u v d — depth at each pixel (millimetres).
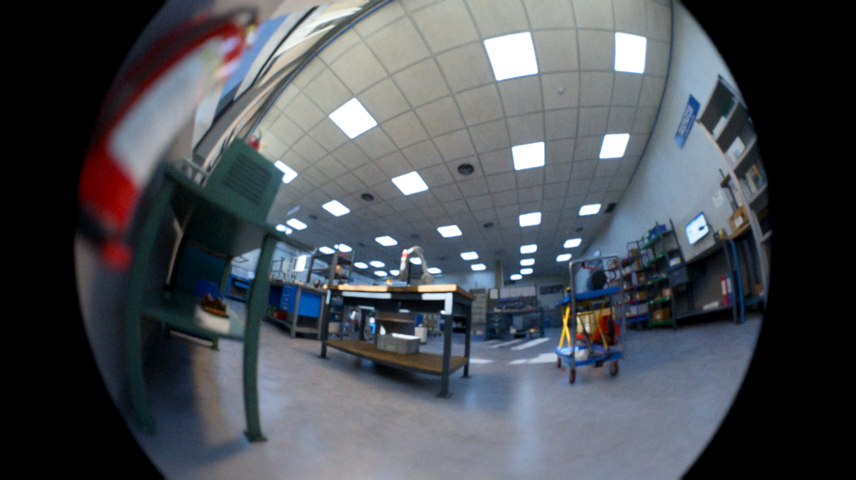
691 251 1010
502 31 1231
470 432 649
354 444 490
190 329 259
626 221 3181
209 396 332
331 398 888
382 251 8093
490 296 6428
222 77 125
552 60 1373
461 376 1680
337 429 573
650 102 1089
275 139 2724
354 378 1370
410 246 7343
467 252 7553
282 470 208
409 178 3845
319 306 2997
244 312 3215
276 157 3158
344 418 690
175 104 62
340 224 5974
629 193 2848
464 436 616
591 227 4850
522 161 3088
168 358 301
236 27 79
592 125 2004
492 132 2643
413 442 568
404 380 1513
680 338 687
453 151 3112
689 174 875
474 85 1972
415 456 464
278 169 661
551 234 5583
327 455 372
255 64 638
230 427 257
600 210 3969
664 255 1634
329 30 1175
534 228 5337
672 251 1455
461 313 1847
